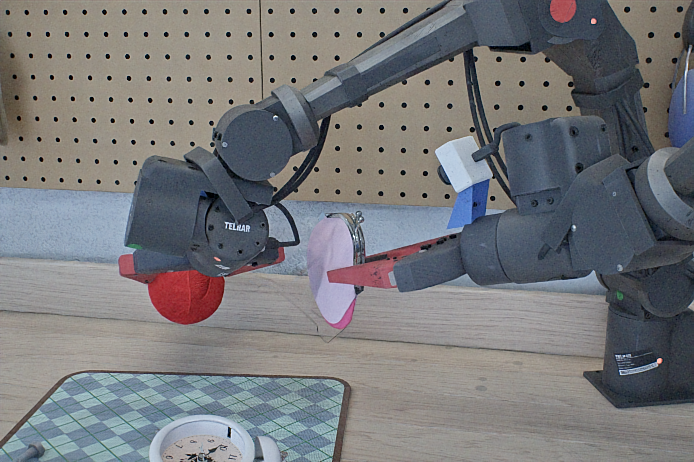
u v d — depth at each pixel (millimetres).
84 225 1038
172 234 619
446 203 906
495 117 871
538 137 542
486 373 854
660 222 451
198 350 915
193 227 622
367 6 871
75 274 1006
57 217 1044
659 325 767
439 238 621
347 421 751
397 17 867
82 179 995
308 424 739
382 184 916
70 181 1000
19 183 1015
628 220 462
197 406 774
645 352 774
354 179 922
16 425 738
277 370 862
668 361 785
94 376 840
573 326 888
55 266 1009
